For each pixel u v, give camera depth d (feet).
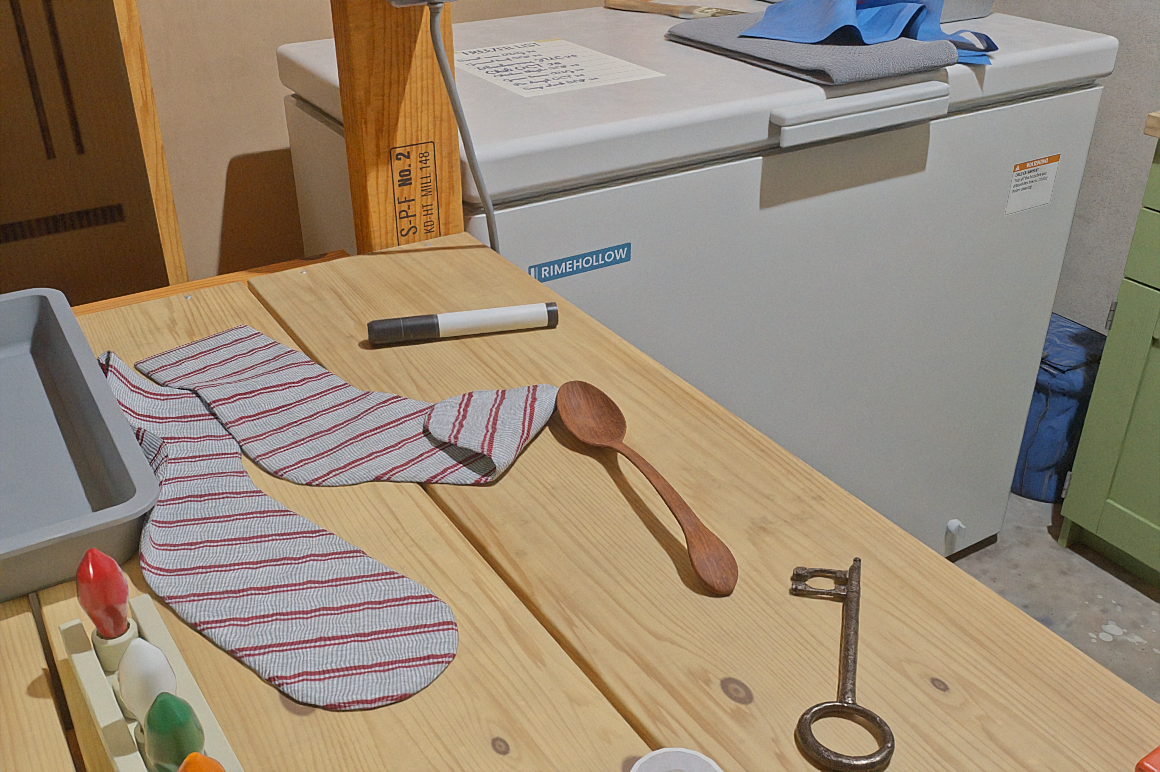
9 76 3.270
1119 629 5.618
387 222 3.026
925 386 5.189
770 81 4.113
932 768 1.441
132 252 3.686
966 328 5.168
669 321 4.130
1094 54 4.778
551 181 3.564
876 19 4.558
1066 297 7.302
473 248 3.038
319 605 1.715
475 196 3.443
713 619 1.699
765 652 1.634
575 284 3.818
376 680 1.571
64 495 1.980
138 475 1.818
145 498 1.760
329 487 2.018
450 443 2.121
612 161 3.655
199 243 5.456
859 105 4.024
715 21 4.740
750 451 2.121
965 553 6.180
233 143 5.336
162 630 1.578
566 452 2.120
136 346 2.522
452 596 1.749
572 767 1.445
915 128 4.399
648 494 1.995
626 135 3.642
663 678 1.588
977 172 4.723
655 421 2.221
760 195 4.104
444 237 3.112
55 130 3.401
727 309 4.266
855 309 4.677
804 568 1.783
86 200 3.537
